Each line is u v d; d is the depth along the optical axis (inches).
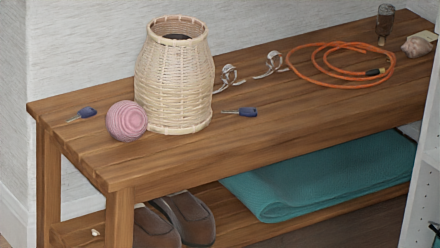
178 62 102.17
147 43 103.62
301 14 121.44
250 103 109.87
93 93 111.29
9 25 110.67
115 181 99.36
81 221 116.10
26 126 113.17
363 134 111.49
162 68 102.56
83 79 112.83
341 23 124.64
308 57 117.21
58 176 113.44
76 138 105.06
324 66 115.75
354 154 123.21
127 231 103.01
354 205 118.45
